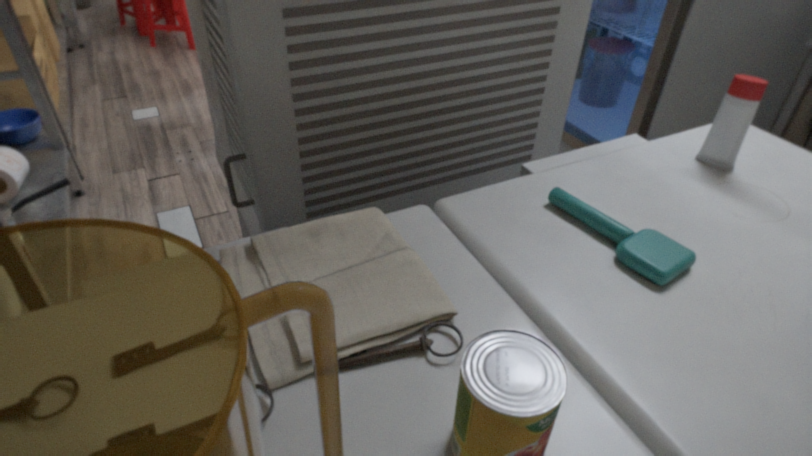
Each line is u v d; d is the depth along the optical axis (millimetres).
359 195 960
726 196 755
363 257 613
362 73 825
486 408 368
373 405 480
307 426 463
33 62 1996
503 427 372
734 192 764
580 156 866
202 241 2013
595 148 888
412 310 548
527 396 373
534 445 389
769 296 601
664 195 754
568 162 851
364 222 663
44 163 2002
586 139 1876
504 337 414
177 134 2652
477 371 389
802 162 833
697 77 1614
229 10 693
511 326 557
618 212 720
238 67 738
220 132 1112
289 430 460
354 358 508
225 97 917
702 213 722
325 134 856
